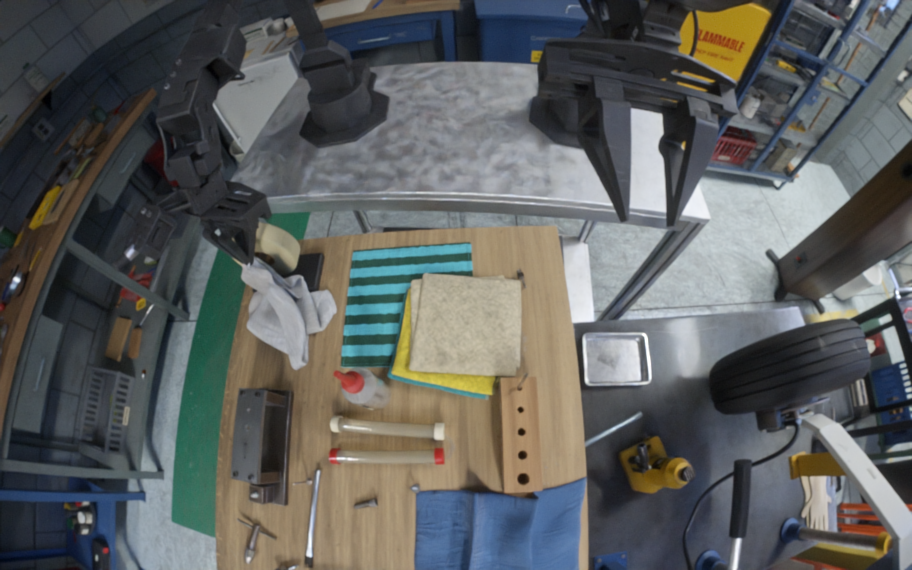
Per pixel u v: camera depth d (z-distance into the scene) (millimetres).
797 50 806
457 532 364
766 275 1422
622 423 782
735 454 717
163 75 1302
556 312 483
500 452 407
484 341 447
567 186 546
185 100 217
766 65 961
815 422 472
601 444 779
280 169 613
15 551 450
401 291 509
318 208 612
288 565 343
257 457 349
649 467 663
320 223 1689
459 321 460
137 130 1049
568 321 476
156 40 1091
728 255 1486
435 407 437
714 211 1610
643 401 815
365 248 547
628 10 174
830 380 407
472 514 358
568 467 393
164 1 917
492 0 993
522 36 1005
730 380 602
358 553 355
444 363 433
